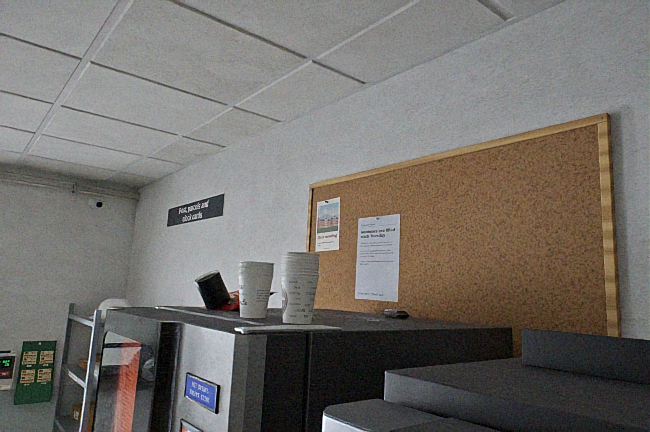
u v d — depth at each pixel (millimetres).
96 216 3826
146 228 3739
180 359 824
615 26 1144
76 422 3374
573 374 438
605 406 308
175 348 838
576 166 1154
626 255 1056
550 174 1203
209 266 2737
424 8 1319
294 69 1740
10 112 2333
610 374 422
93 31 1530
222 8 1366
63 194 3689
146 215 3785
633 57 1102
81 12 1424
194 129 2458
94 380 3039
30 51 1687
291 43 1543
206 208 2877
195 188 3067
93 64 1765
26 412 3401
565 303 1129
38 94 2083
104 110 2240
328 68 1710
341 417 332
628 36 1117
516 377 405
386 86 1760
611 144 1110
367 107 1829
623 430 264
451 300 1383
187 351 806
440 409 359
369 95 1830
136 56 1685
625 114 1098
